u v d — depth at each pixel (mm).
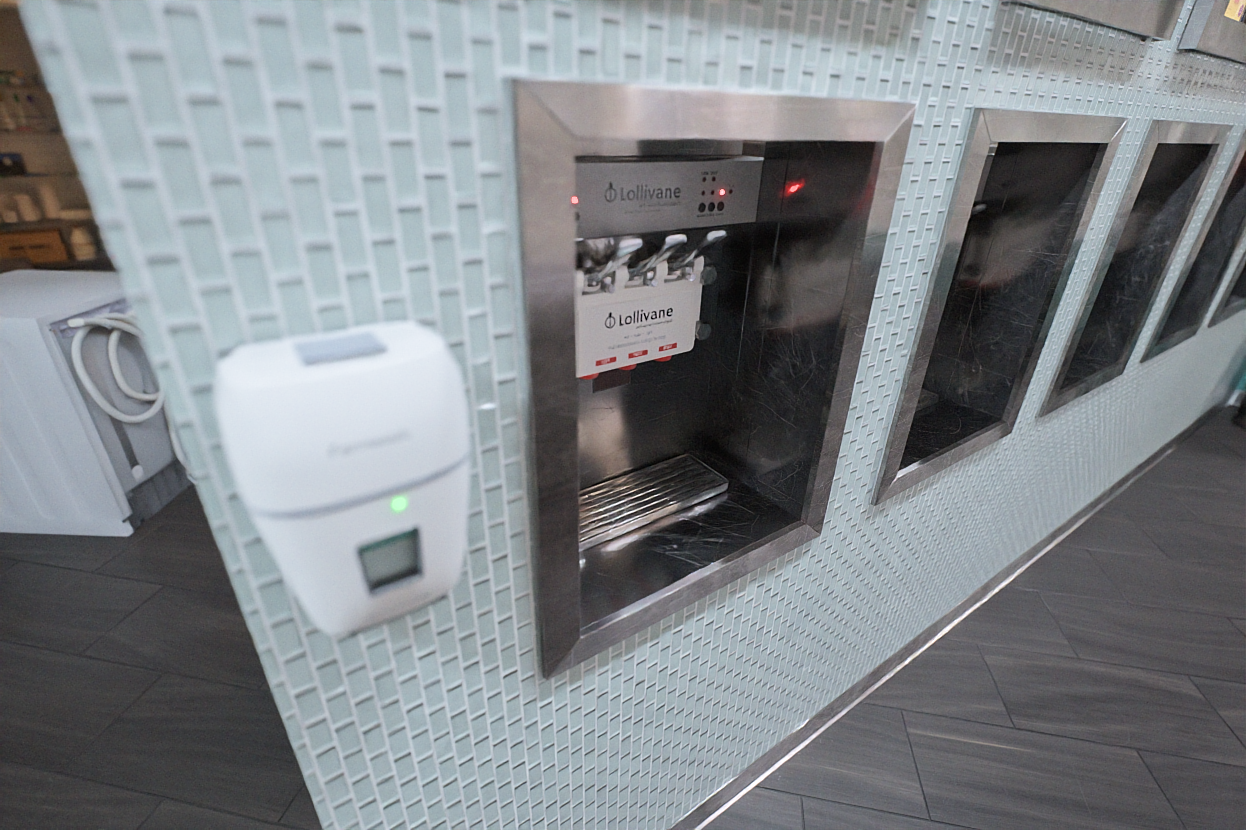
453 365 491
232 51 395
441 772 797
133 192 394
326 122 440
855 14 695
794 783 1483
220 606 1958
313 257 469
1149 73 1211
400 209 492
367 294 504
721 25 599
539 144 523
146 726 1573
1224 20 1244
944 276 1023
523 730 865
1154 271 1772
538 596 766
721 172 930
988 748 1581
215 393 432
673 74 589
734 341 1128
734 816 1409
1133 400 2231
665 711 1088
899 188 877
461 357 576
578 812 1048
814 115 700
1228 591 2151
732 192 959
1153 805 1458
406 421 455
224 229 429
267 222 443
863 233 852
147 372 2312
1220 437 3250
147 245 408
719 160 920
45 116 5316
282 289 466
